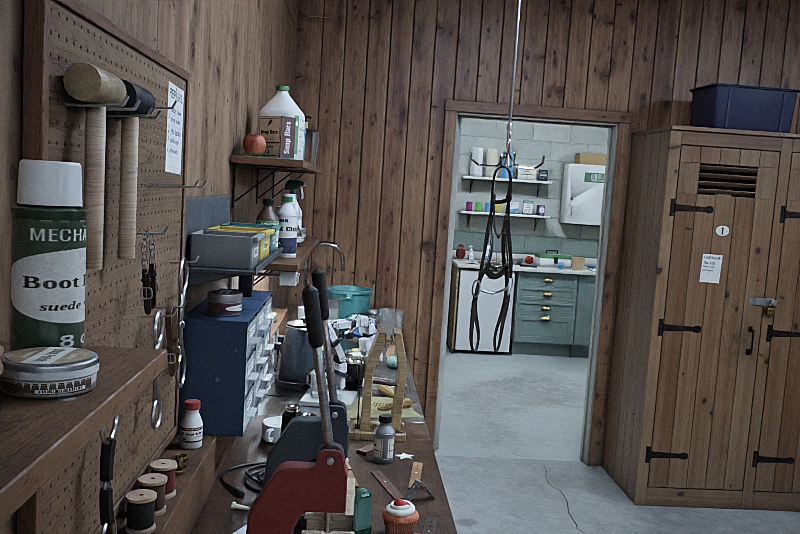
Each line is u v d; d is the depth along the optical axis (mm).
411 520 1602
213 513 1681
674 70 4611
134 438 1393
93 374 681
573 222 8229
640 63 4589
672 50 4592
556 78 4571
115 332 1243
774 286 4156
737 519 4139
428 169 4585
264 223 2472
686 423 4209
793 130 4683
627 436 4412
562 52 4557
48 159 935
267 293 2288
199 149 1922
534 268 7856
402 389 2232
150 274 1301
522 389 6627
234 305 1875
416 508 1776
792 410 4235
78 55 1014
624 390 4502
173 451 1712
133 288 1331
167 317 1474
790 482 4278
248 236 1926
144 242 1385
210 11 1957
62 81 965
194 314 1867
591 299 7961
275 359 3163
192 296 1939
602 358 4747
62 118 972
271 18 3215
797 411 4237
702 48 4600
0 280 874
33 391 644
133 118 1148
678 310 4140
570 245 8475
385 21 4482
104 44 1112
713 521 4092
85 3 1089
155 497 1322
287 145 2481
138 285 1362
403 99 4534
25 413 611
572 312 7956
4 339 892
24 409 620
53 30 928
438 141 4571
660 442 4212
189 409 1726
